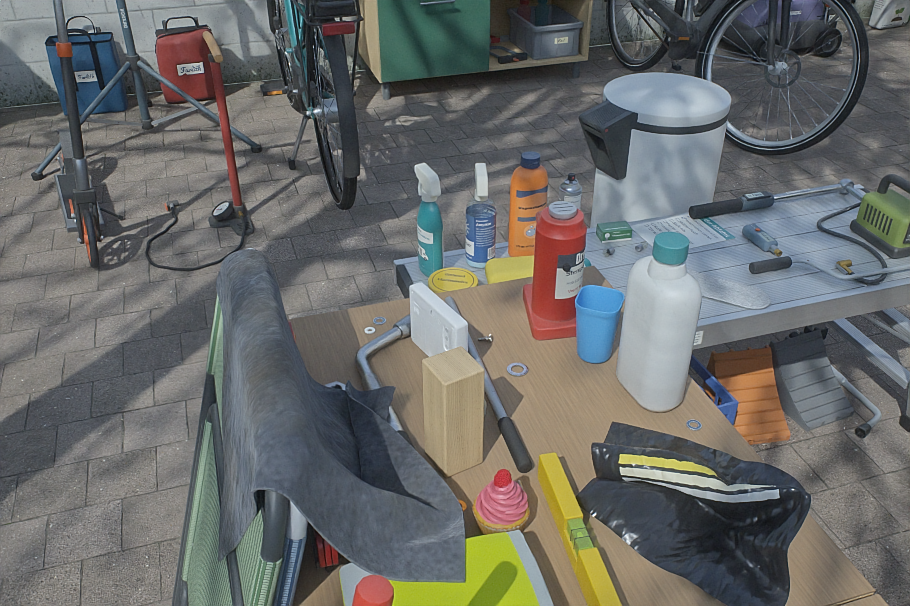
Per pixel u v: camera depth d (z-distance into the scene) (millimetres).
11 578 1846
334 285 2814
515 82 4421
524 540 901
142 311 2691
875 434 2218
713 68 4601
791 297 1849
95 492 2053
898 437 2208
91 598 1804
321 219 3192
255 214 3226
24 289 2797
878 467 2119
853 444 2187
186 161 3621
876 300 1891
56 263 2932
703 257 1989
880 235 2004
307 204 3293
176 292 2783
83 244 3041
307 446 832
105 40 3893
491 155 3668
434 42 4082
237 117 4030
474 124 3954
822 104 4158
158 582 1837
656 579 924
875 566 1869
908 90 4317
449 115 4046
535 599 834
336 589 913
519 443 1073
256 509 863
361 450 1058
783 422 2206
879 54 4792
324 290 2789
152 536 1941
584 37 4354
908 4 5137
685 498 992
